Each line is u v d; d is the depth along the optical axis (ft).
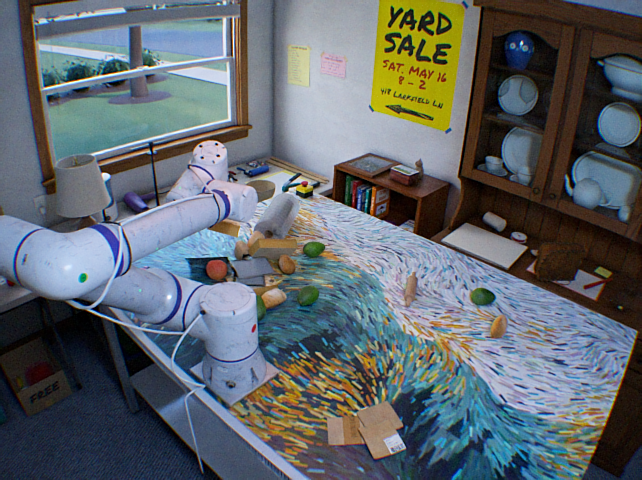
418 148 8.901
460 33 7.432
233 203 3.976
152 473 6.475
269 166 10.895
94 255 2.537
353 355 4.969
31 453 6.411
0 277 6.637
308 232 7.324
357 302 5.800
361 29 8.804
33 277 2.344
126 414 7.446
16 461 6.214
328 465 3.745
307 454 3.839
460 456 3.822
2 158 7.073
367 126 9.580
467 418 4.210
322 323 5.423
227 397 4.322
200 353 4.883
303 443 3.942
